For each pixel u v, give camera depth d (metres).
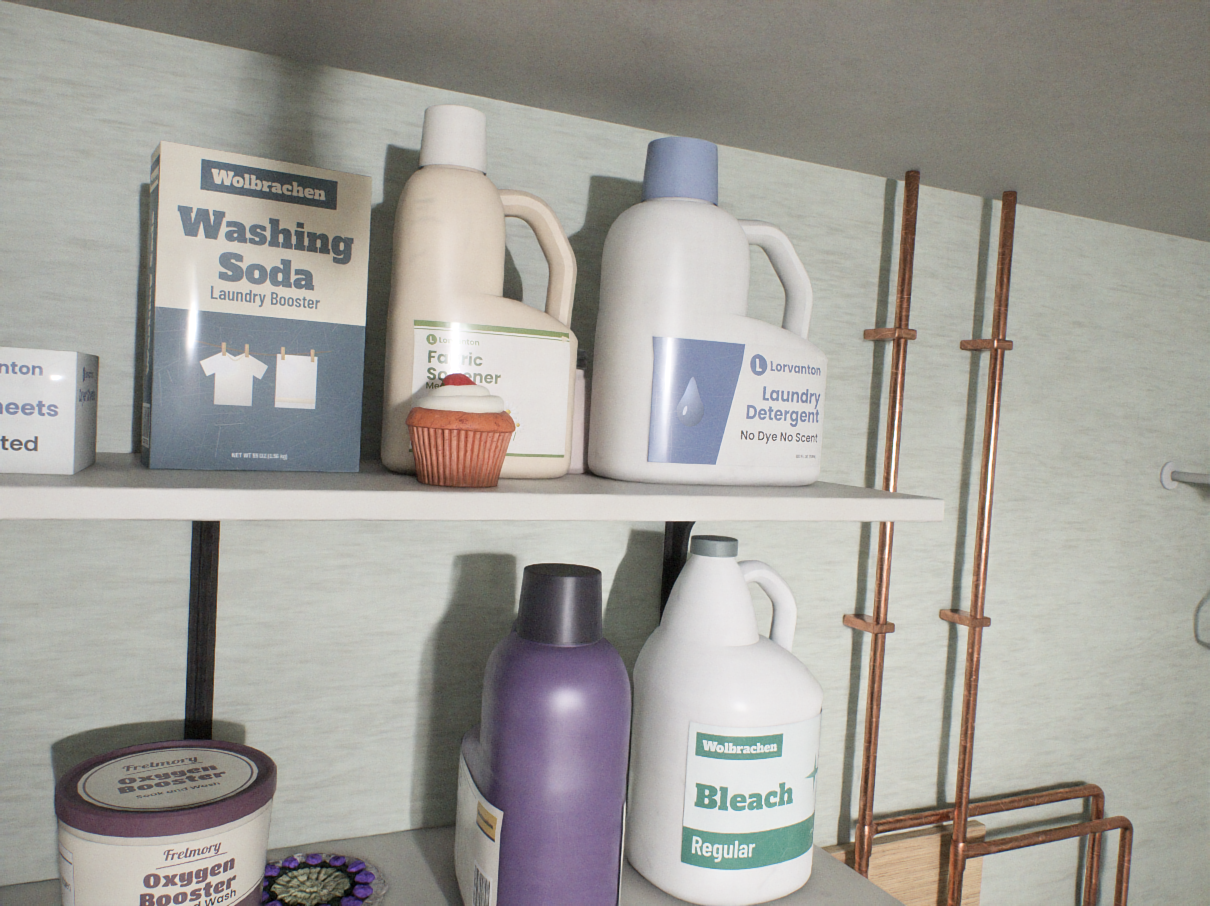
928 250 1.163
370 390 0.889
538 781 0.693
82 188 0.778
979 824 1.248
